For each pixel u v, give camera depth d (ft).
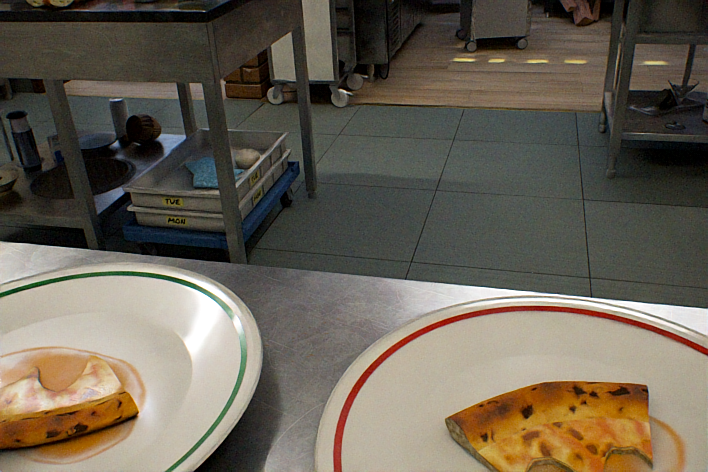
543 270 7.085
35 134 11.682
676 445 1.238
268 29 6.866
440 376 1.430
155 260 1.961
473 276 7.052
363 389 1.360
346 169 9.678
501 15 14.726
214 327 1.589
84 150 8.419
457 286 1.765
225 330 1.567
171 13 5.528
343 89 13.114
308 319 1.669
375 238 7.868
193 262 1.940
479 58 14.629
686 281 6.779
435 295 1.733
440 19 18.370
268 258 7.582
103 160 8.308
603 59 14.077
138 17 5.618
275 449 1.301
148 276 1.775
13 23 6.019
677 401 1.338
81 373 1.501
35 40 6.046
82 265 1.820
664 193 8.521
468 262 7.298
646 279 6.844
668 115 9.091
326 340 1.592
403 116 11.562
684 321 1.588
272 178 8.034
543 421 1.282
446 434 1.292
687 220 7.883
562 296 1.702
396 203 8.643
